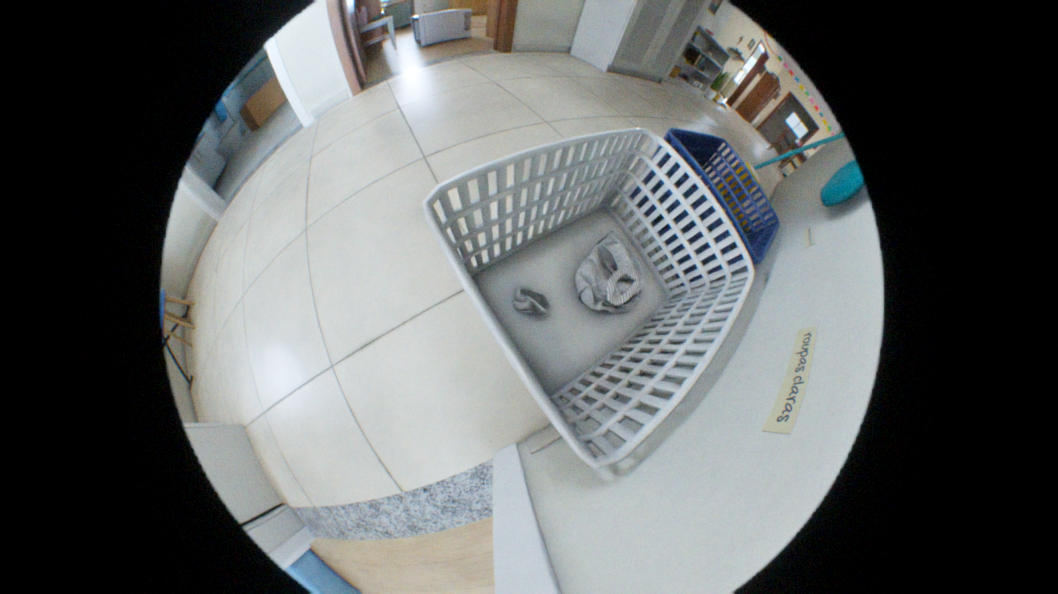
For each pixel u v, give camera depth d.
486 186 0.269
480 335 0.457
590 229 0.542
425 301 0.459
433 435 0.394
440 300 0.464
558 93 0.725
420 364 0.428
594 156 0.332
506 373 0.444
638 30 0.507
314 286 0.429
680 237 0.408
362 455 0.352
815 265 0.142
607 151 0.333
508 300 0.476
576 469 0.241
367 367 0.409
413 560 0.265
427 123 0.596
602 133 0.284
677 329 0.344
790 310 0.166
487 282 0.480
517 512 0.186
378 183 0.517
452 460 0.385
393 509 0.322
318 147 0.541
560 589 0.061
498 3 0.461
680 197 0.356
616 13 0.424
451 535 0.322
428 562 0.272
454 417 0.410
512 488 0.245
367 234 0.479
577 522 0.144
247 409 0.275
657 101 0.897
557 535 0.135
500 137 0.599
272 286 0.403
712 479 0.097
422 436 0.390
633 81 0.952
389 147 0.555
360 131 0.571
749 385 0.156
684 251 0.416
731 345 0.253
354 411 0.378
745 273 0.287
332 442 0.344
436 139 0.576
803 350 0.101
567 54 0.965
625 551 0.081
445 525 0.331
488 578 0.274
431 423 0.401
